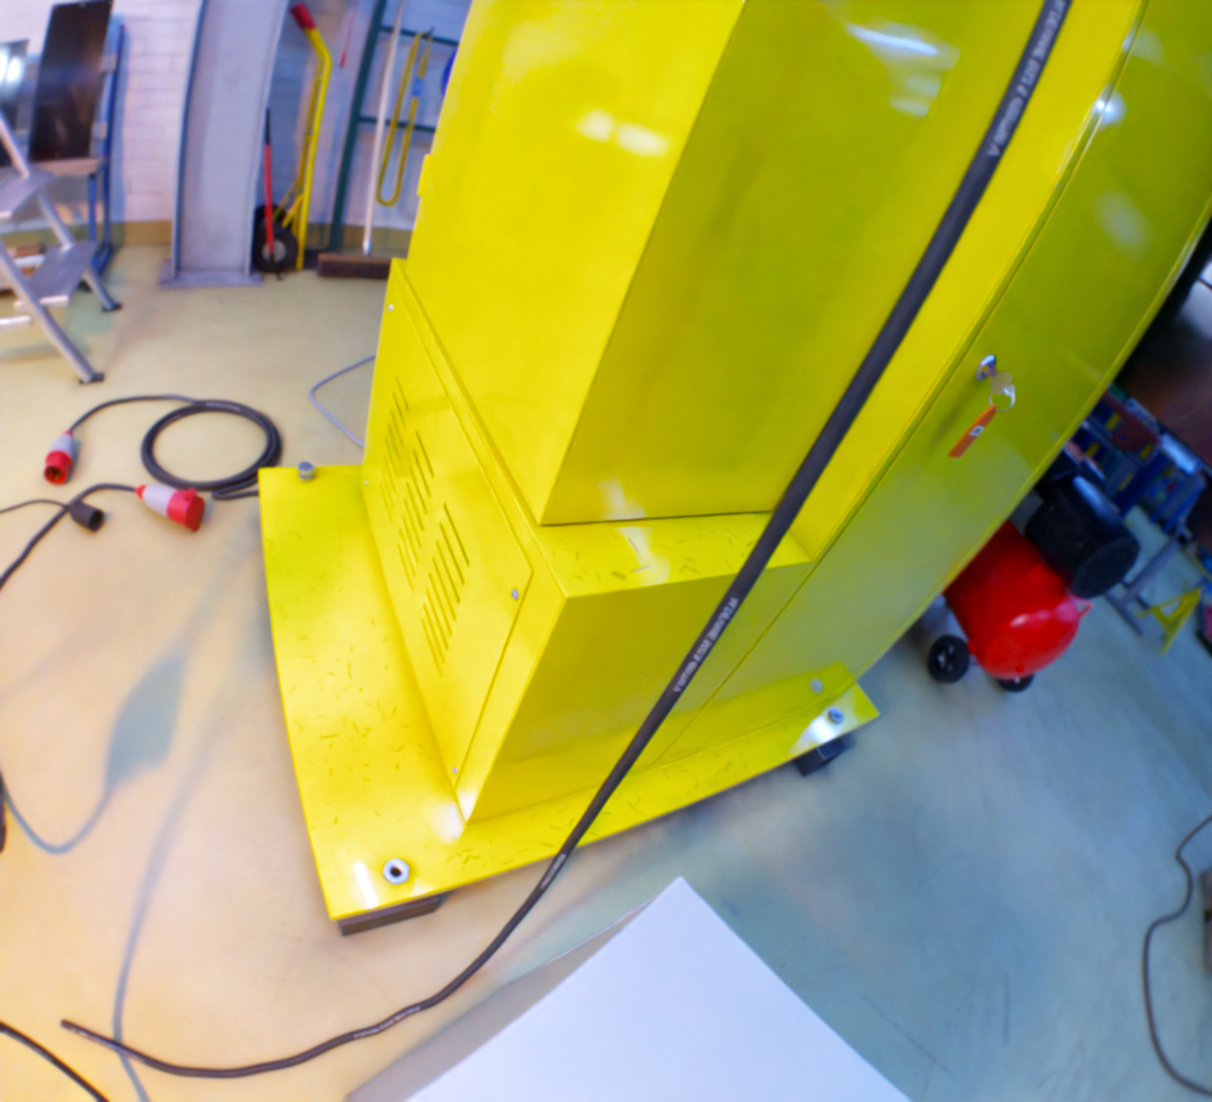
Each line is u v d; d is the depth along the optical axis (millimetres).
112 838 637
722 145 312
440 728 786
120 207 1803
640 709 692
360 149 2209
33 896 517
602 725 677
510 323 514
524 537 505
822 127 324
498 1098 225
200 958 581
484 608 594
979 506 752
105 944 530
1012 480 749
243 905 659
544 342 462
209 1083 463
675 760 937
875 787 1189
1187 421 641
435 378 683
